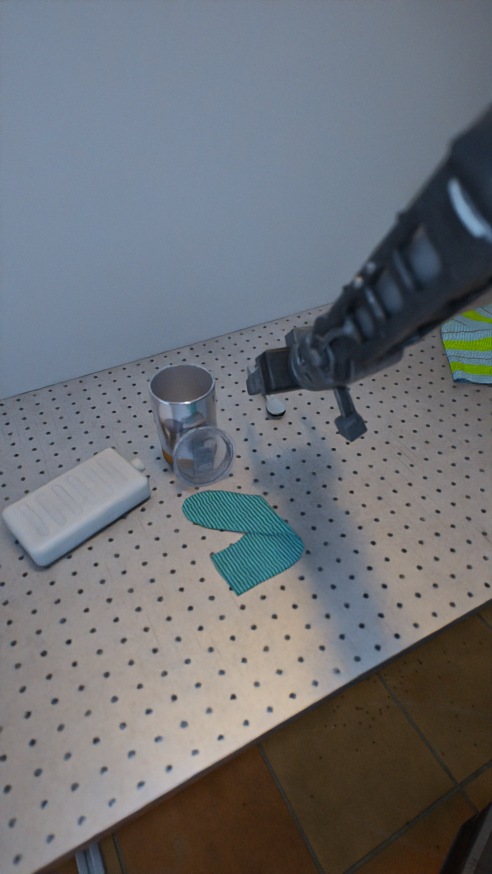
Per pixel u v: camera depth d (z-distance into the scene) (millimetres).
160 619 552
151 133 698
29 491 687
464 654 1276
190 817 1049
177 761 456
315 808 1056
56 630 546
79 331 821
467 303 354
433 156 938
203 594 572
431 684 1225
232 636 539
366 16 739
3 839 421
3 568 602
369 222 960
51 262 738
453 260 272
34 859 411
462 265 268
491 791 1073
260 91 732
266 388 590
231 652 525
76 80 627
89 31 605
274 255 906
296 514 651
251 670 511
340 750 1129
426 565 594
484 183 228
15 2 563
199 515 649
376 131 854
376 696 1207
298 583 580
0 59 584
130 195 733
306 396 822
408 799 1065
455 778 1090
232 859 1001
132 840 1025
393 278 343
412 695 1208
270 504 663
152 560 605
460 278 275
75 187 695
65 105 636
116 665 518
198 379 698
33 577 592
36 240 712
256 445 743
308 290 989
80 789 443
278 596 569
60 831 423
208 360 900
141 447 744
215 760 456
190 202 779
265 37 694
